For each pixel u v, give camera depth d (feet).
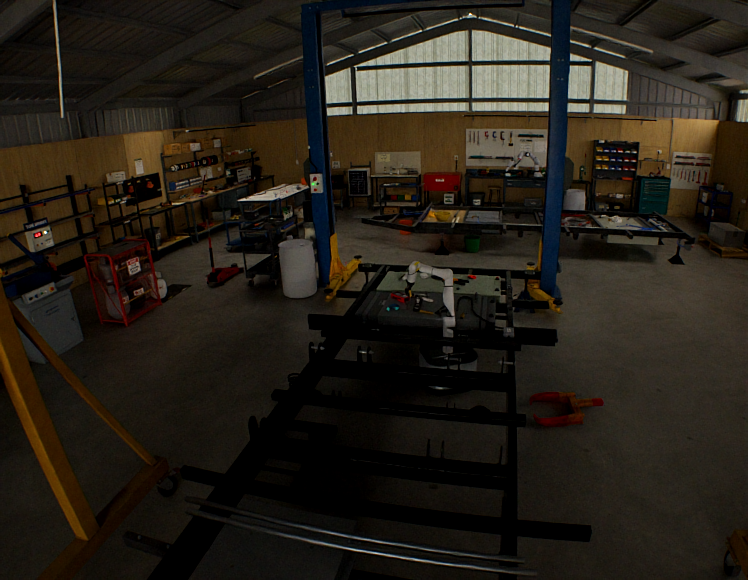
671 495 8.895
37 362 15.410
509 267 23.708
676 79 31.474
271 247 21.306
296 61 28.551
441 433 11.560
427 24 33.619
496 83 35.248
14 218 19.436
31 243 16.066
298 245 20.036
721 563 7.182
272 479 10.156
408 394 13.292
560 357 14.843
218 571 6.010
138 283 19.683
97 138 24.050
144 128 28.860
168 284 23.244
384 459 8.056
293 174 41.295
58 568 6.550
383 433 11.660
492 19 33.394
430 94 36.781
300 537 6.355
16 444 11.020
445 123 36.636
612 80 32.990
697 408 11.646
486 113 35.588
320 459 8.286
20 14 11.724
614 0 20.222
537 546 8.111
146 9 16.220
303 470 10.049
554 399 12.524
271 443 8.538
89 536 7.154
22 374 5.990
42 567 7.552
